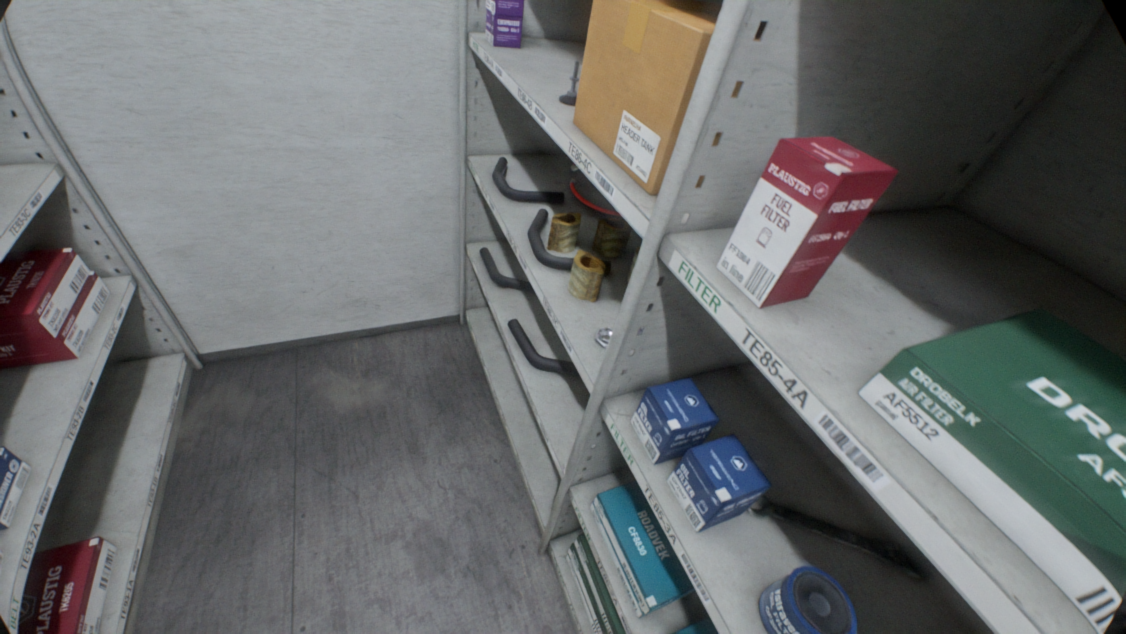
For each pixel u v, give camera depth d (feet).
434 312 6.137
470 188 4.952
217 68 3.471
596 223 4.015
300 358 5.540
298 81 3.725
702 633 2.629
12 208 2.969
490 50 3.511
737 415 2.607
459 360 5.915
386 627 3.673
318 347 5.711
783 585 1.703
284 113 3.845
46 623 2.936
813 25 1.362
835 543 2.112
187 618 3.523
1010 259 2.083
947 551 0.989
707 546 2.009
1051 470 0.900
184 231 4.197
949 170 2.260
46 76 3.135
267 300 5.030
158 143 3.658
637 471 2.285
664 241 1.767
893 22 1.471
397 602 3.813
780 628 1.683
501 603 3.926
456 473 4.752
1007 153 2.255
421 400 5.362
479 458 4.922
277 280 4.907
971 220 2.377
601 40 2.132
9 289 3.229
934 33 1.574
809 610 1.618
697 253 1.689
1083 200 2.037
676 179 1.554
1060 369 1.155
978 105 1.969
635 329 2.172
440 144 4.551
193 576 3.730
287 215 4.458
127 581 3.408
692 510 2.045
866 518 2.236
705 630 2.643
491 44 3.637
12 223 2.884
